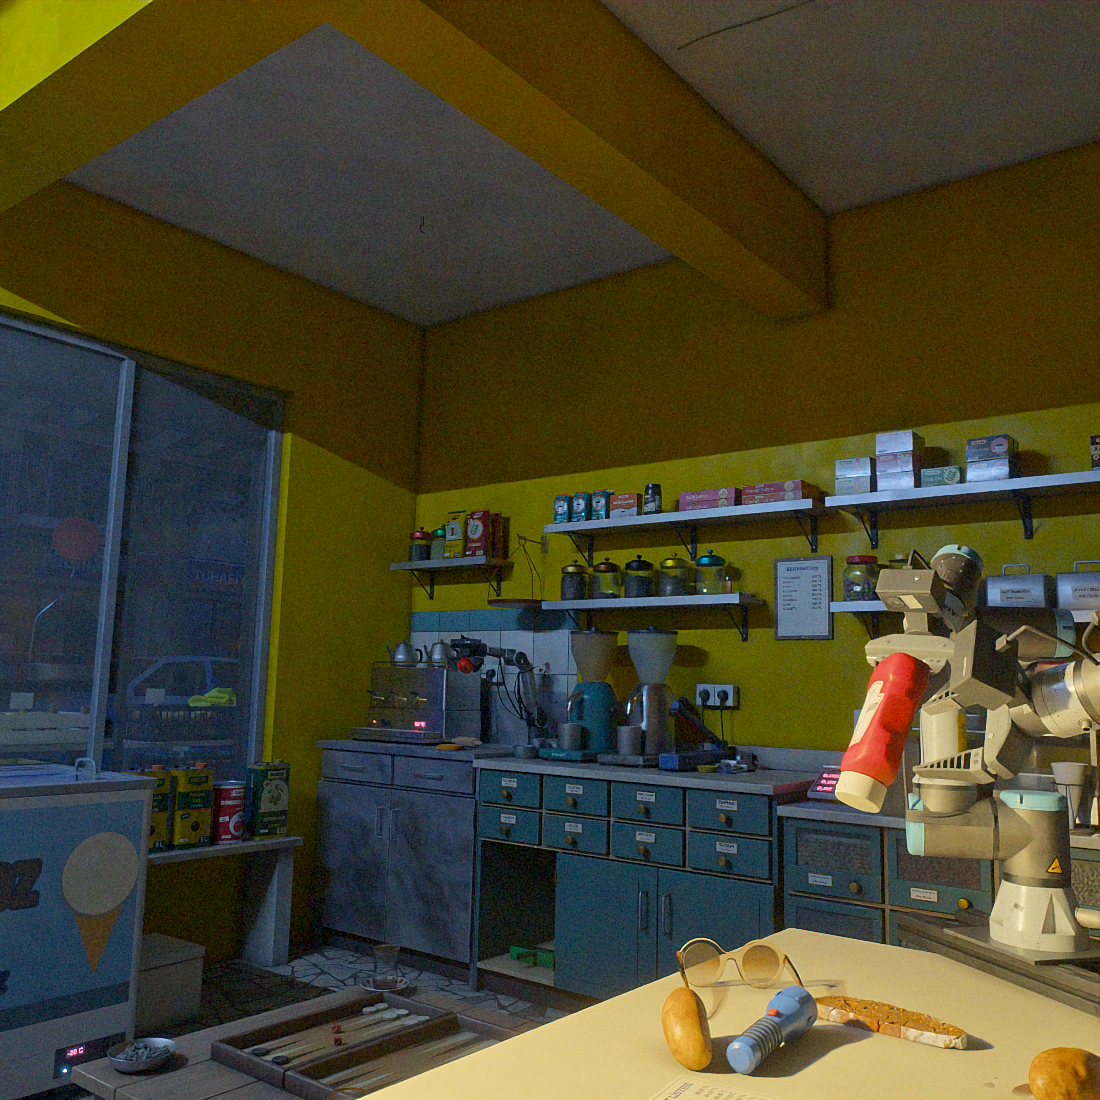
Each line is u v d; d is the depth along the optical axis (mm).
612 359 4510
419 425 5230
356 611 4813
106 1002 2822
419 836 4082
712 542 4081
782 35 2875
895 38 2876
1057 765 2682
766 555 3926
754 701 3881
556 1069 1033
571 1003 3584
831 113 3256
